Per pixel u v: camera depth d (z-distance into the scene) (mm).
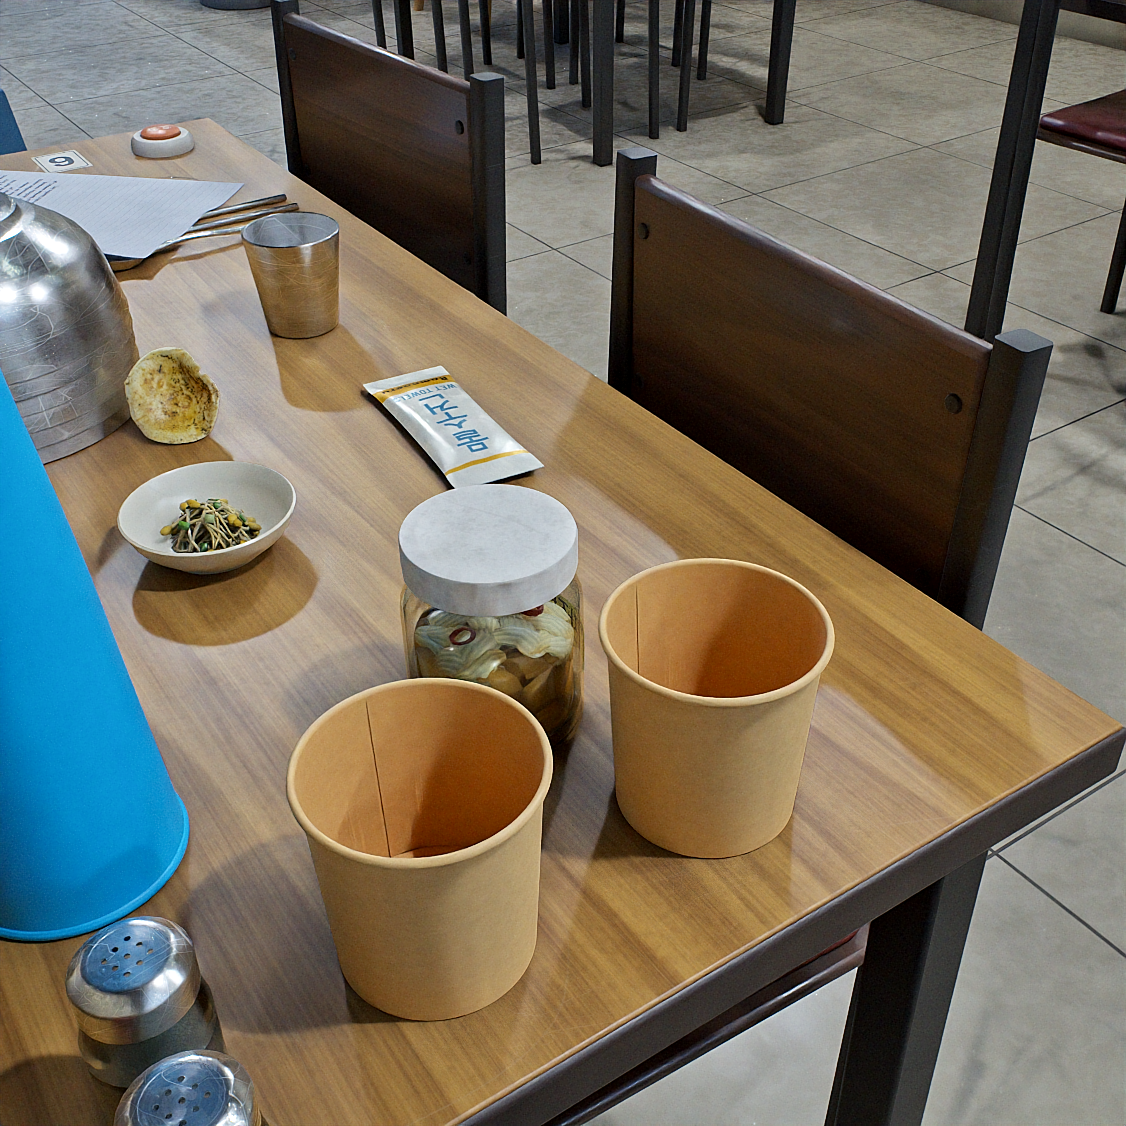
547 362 963
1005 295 2423
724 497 811
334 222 988
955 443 716
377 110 1210
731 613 600
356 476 837
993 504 707
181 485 793
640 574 579
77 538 783
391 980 495
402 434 880
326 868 473
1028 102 2219
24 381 821
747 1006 843
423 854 565
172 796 576
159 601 732
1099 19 4321
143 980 424
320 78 1275
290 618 717
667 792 554
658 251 907
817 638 561
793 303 798
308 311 985
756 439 876
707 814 555
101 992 421
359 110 1236
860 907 569
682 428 951
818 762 621
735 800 551
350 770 528
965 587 738
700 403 921
